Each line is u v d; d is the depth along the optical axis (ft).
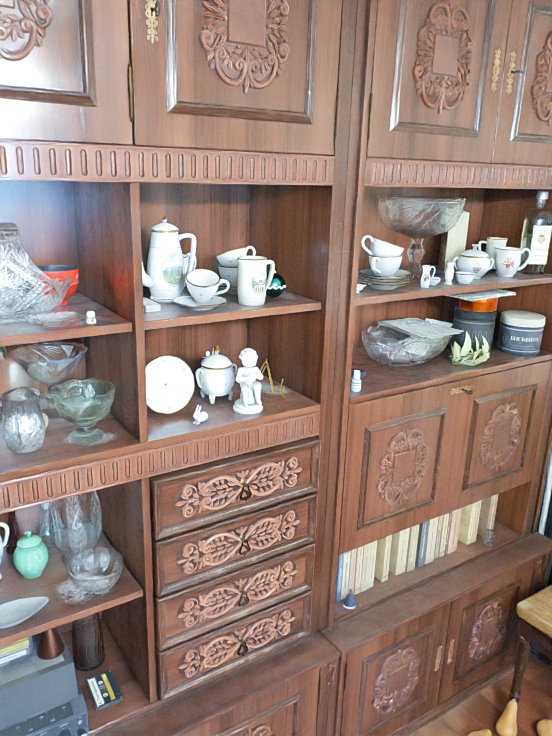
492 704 7.253
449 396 5.909
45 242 4.639
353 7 4.243
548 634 6.304
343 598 6.175
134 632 4.988
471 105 5.046
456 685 7.050
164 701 4.967
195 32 3.670
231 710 4.968
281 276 4.864
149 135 3.686
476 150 5.217
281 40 3.975
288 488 5.064
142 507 4.376
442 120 4.919
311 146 4.321
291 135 4.210
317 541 5.445
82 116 3.454
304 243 4.895
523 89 5.288
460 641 6.808
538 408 6.820
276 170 4.220
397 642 6.160
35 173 3.408
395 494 5.849
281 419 4.841
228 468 4.649
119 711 4.823
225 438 4.603
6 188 4.397
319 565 5.594
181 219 5.182
